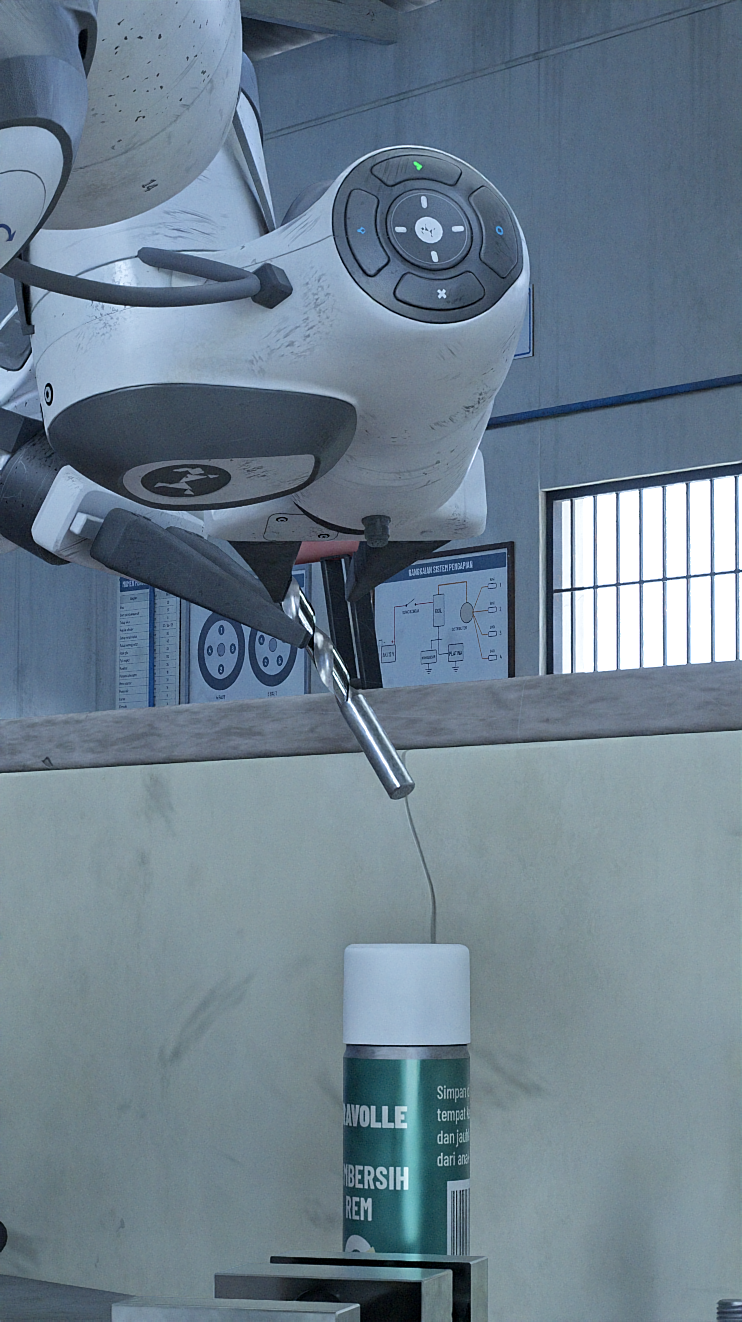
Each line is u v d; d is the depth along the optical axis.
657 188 10.861
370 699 2.160
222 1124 2.264
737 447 10.517
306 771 2.210
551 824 2.018
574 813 2.003
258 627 1.556
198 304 1.152
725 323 10.585
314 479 1.251
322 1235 2.173
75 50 0.861
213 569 1.562
